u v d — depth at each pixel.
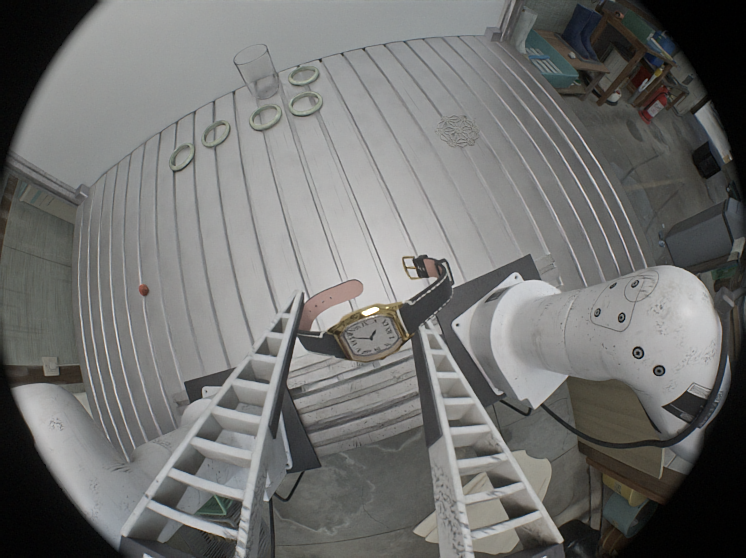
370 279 0.399
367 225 0.418
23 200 0.451
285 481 0.982
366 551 0.869
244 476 0.228
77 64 0.190
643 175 1.302
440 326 0.337
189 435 0.055
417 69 0.500
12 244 0.404
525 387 0.245
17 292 0.415
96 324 0.391
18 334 0.378
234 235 0.421
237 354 0.378
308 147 0.455
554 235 0.406
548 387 0.243
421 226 0.415
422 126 0.459
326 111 0.474
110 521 0.053
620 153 1.341
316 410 0.323
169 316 0.393
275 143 0.461
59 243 0.721
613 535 0.604
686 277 0.072
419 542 0.876
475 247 0.405
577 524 0.743
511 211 0.418
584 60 1.035
